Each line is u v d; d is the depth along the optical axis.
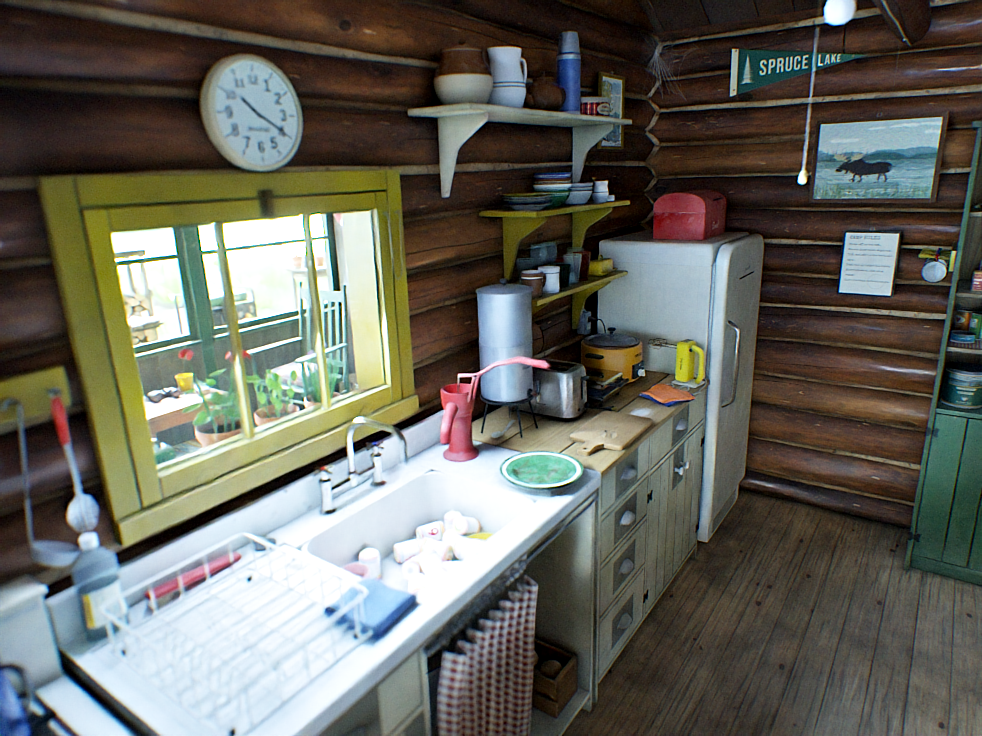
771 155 3.268
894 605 2.783
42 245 1.280
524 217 2.448
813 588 2.912
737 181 3.410
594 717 2.267
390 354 2.066
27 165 1.246
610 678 2.437
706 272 2.815
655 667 2.483
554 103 2.369
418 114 2.032
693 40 3.384
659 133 3.566
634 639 2.635
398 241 2.026
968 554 2.852
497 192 2.470
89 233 1.304
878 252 3.095
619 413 2.489
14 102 1.214
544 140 2.696
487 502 1.992
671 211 2.966
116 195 1.336
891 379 3.213
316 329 1.826
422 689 1.440
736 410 3.219
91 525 1.358
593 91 3.055
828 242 3.259
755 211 3.410
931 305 3.041
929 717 2.221
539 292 2.422
